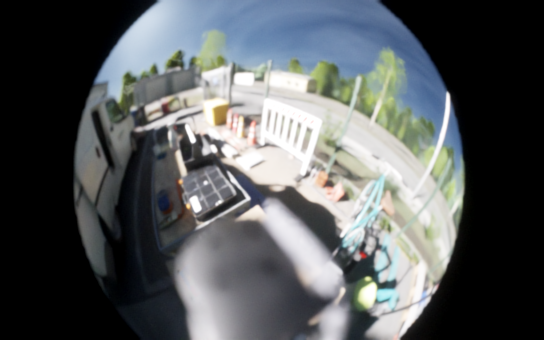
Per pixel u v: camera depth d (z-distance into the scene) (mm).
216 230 63
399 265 897
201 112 4568
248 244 54
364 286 632
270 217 58
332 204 1792
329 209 1747
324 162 2725
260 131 3418
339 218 1638
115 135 875
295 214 1629
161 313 385
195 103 6174
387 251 1088
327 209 1744
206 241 54
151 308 349
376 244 1287
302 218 1594
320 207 1759
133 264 591
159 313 369
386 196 678
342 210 1753
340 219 1626
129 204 1119
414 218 950
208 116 3483
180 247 1046
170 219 494
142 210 1166
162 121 3865
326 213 1688
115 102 684
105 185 503
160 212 529
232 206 666
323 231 1471
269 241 56
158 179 695
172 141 909
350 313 640
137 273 550
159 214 518
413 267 703
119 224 716
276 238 57
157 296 516
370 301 492
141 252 771
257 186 1908
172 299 589
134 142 1999
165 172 758
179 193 650
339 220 1612
